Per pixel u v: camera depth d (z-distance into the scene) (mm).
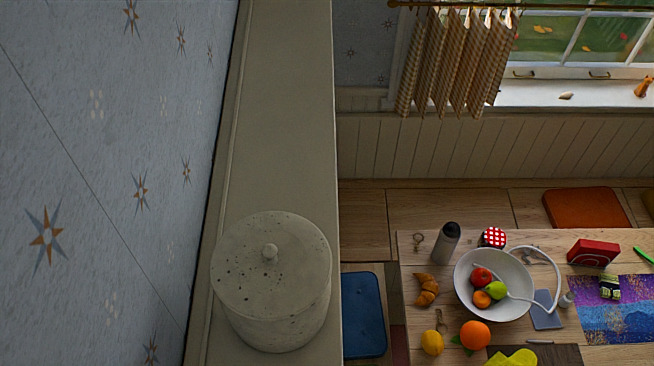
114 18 451
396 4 1609
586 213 2322
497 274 1827
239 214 802
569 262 1886
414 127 2190
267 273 583
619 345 1699
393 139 2253
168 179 616
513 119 2132
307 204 816
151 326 549
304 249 604
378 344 1942
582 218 2308
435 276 1849
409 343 1696
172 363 626
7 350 291
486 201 2418
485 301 1727
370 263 2207
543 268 1875
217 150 883
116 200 456
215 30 901
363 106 2100
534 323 1735
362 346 1935
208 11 843
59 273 353
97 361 412
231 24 1069
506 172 2467
